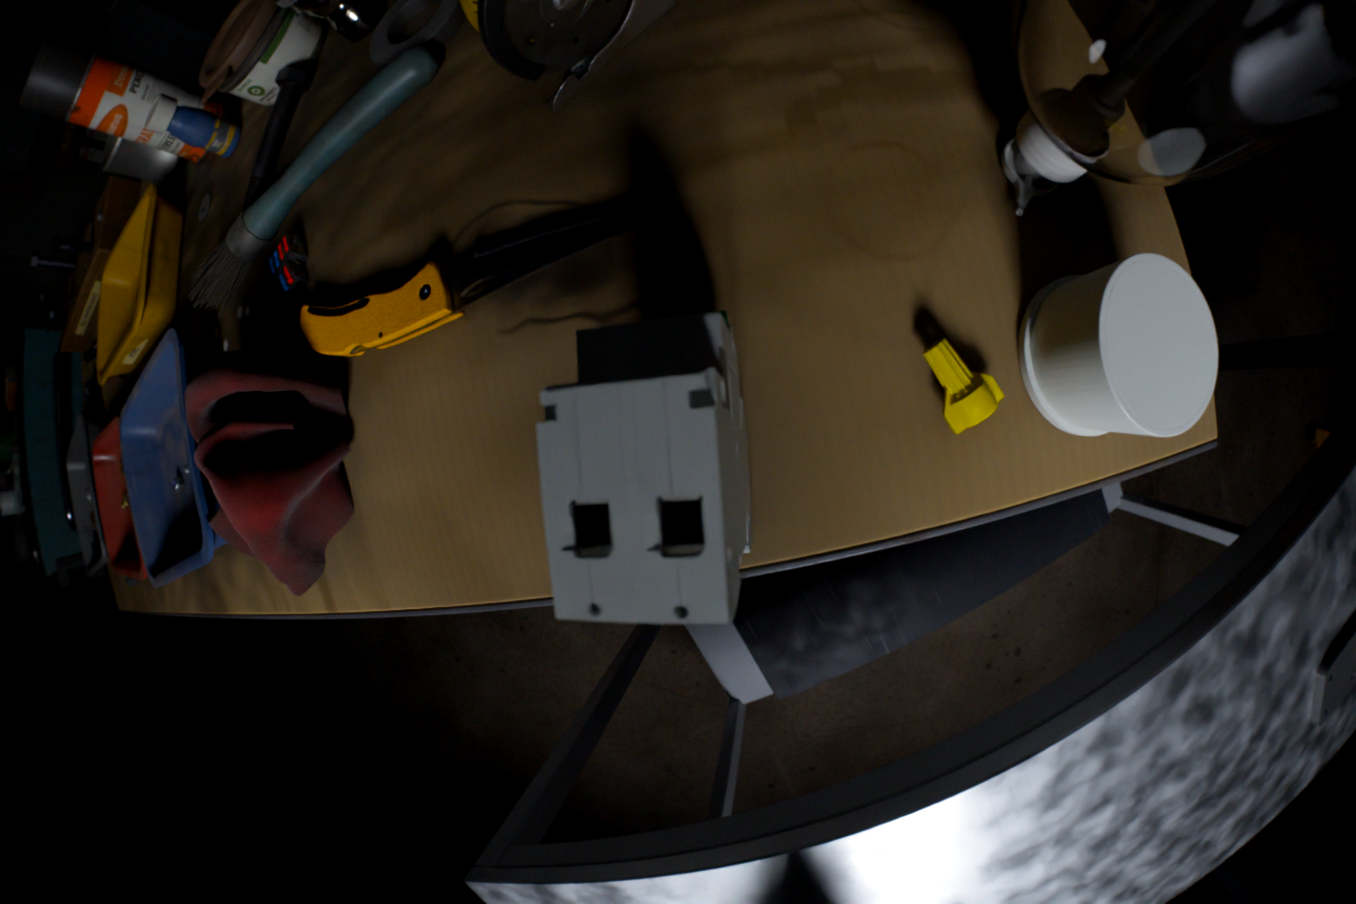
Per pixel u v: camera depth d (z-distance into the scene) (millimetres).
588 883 203
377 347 187
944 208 147
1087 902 152
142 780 3437
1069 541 632
